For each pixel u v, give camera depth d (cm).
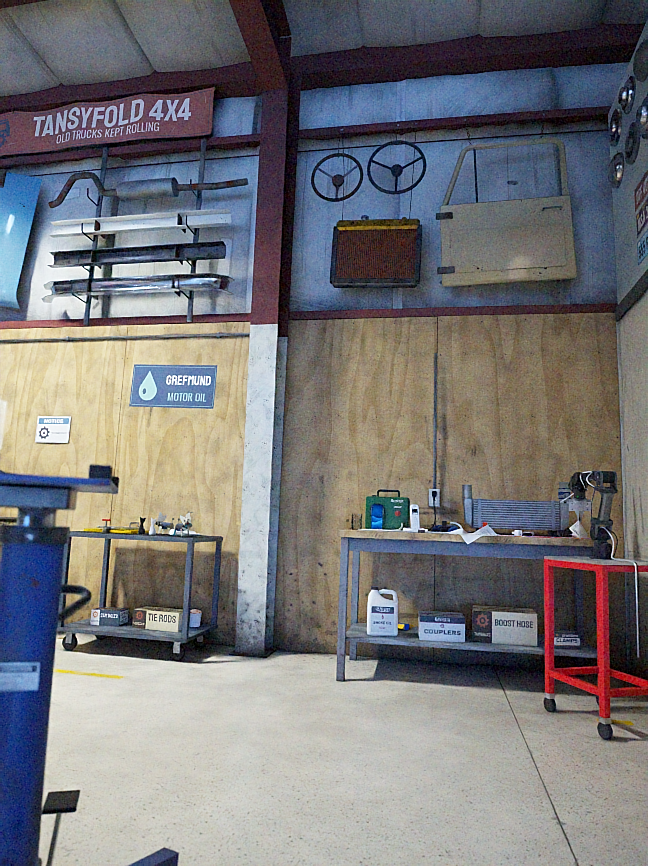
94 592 435.8
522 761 223.2
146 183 460.8
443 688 323.5
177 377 449.7
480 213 415.2
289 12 433.4
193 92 487.4
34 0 416.6
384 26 441.0
